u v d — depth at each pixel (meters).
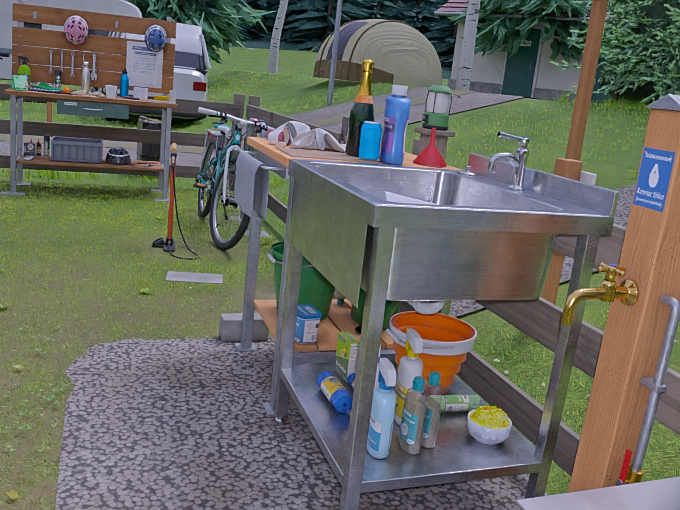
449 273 1.528
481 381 2.314
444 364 1.997
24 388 2.222
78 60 5.515
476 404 1.965
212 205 4.459
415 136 7.495
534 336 2.037
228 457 1.963
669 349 1.357
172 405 2.228
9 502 1.645
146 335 2.783
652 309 1.372
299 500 1.798
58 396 2.197
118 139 5.938
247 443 2.051
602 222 1.577
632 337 1.392
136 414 2.143
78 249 3.907
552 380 1.704
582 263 1.608
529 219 1.507
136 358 2.551
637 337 1.382
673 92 7.151
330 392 1.914
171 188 4.077
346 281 1.542
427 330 2.207
